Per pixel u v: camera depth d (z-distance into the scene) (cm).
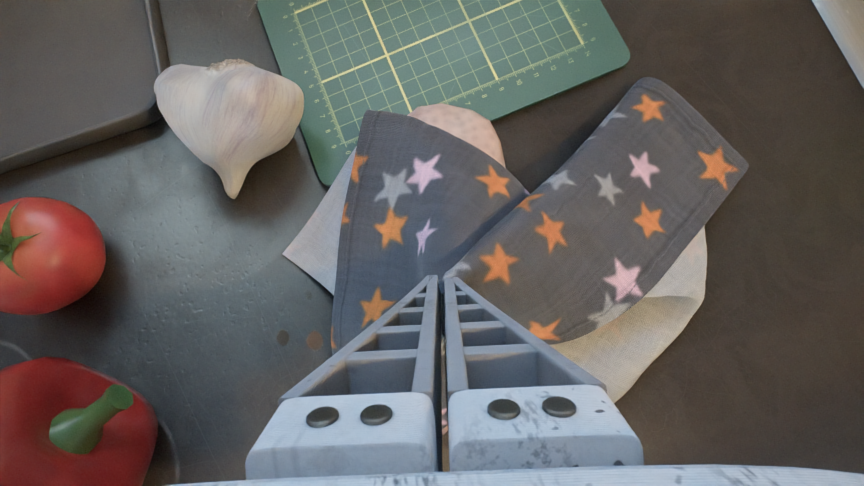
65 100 26.6
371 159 21.8
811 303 20.7
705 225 21.9
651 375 20.8
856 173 21.7
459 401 6.3
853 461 19.3
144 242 24.6
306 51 25.7
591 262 18.4
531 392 6.4
